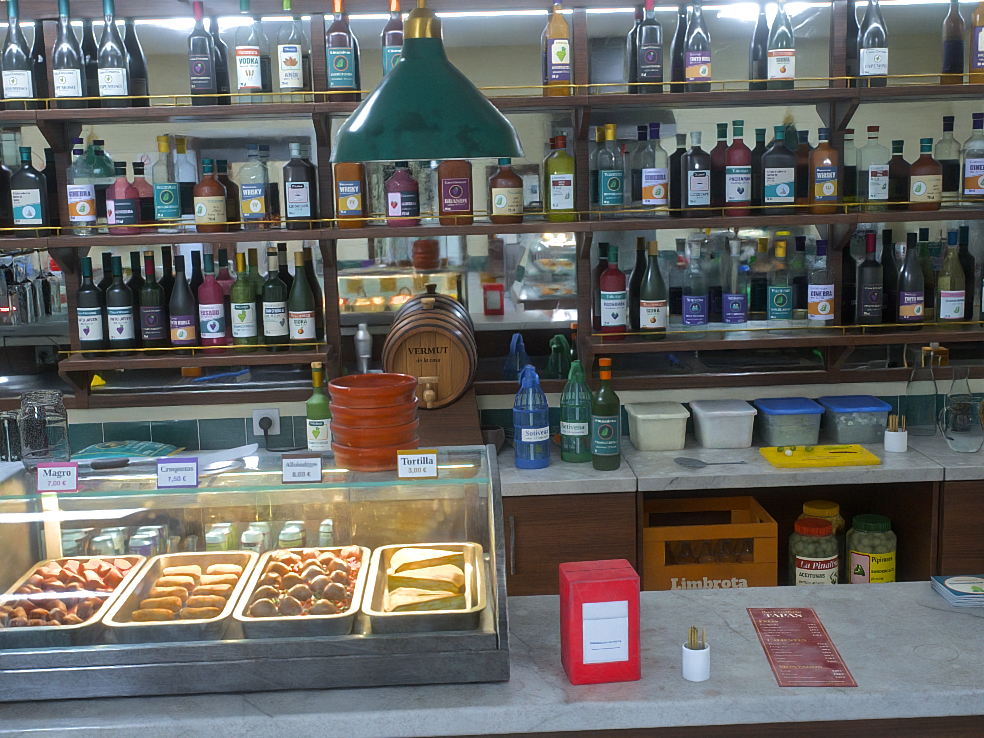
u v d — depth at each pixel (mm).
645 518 3819
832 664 1720
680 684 1671
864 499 3962
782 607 1949
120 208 3597
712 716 1627
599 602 1665
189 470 1796
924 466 3414
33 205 3596
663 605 1972
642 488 3384
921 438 3755
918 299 3723
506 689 1671
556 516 3397
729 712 1627
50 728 1602
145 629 1682
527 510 3392
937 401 3938
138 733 1605
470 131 1592
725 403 3811
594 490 3380
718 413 3658
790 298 3721
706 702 1625
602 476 3403
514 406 3530
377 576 1863
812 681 1666
